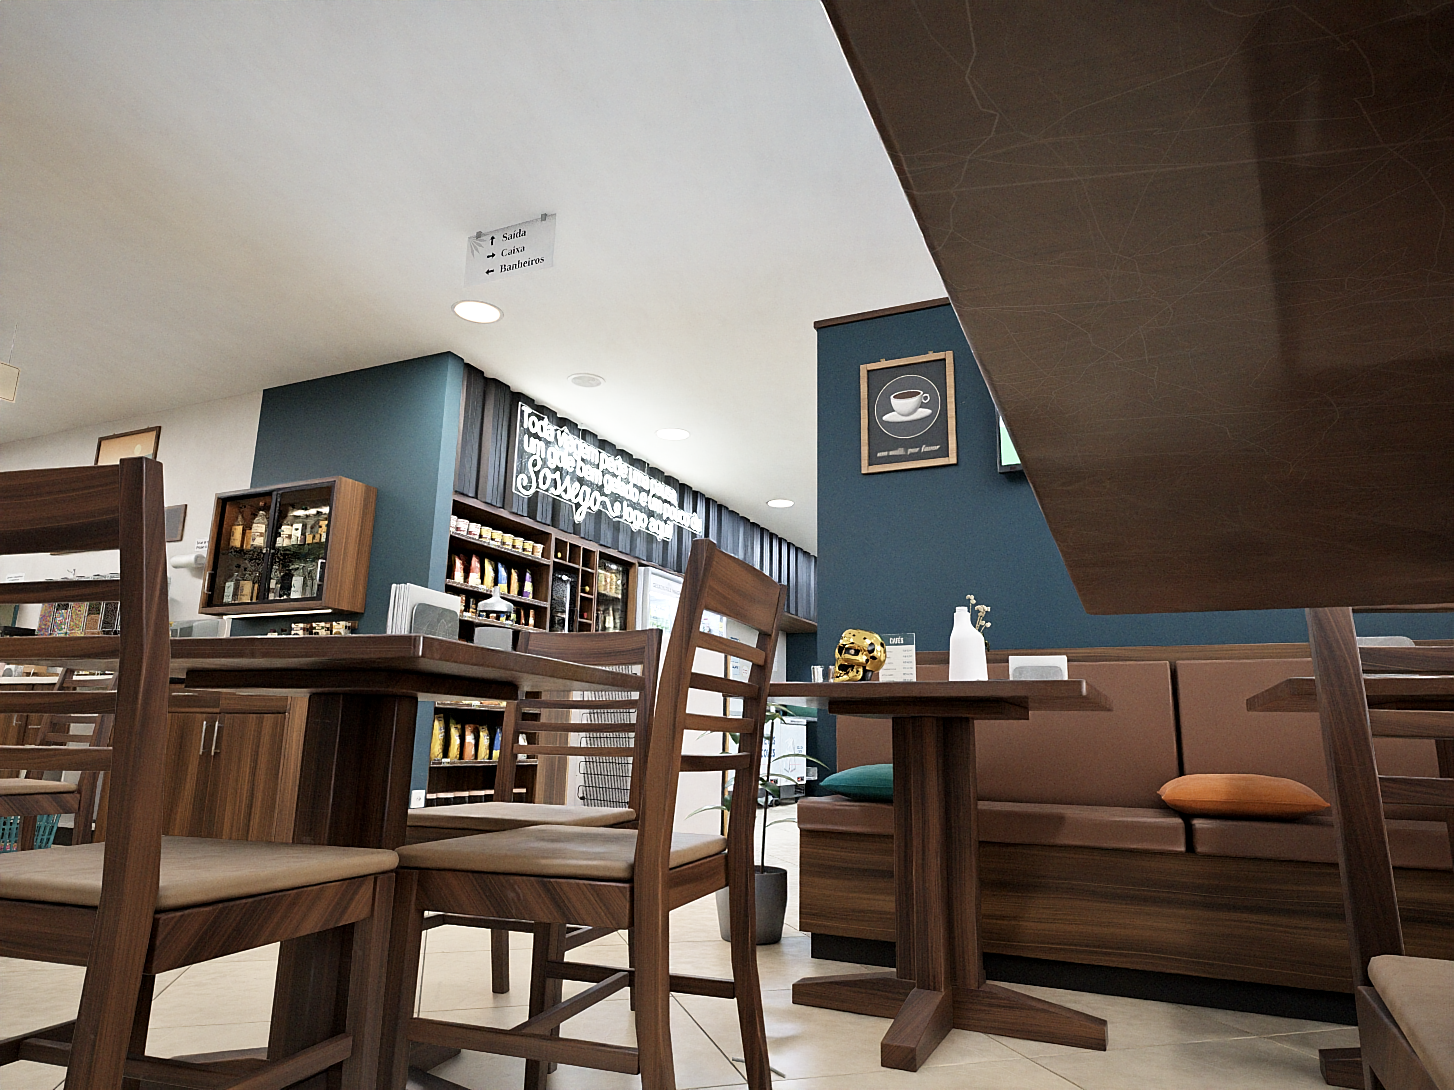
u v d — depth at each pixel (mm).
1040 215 170
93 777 2717
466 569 5291
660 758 1230
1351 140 147
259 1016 2025
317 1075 1448
